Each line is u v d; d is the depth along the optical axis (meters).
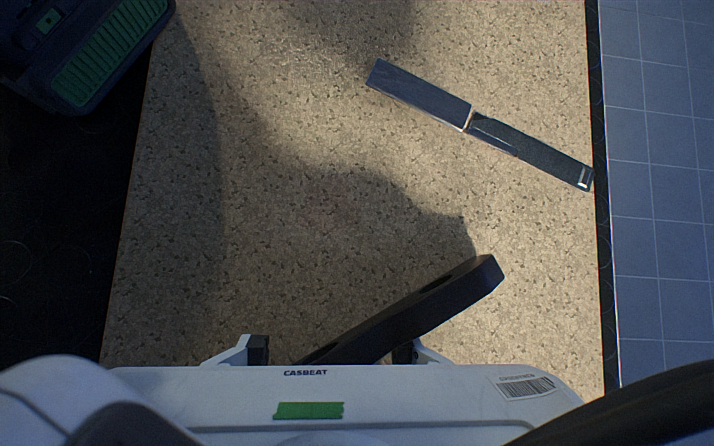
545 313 0.247
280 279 0.226
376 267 0.236
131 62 0.228
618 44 1.419
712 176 1.384
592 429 0.066
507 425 0.133
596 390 0.244
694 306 1.285
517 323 0.243
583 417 0.073
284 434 0.124
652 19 1.463
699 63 1.462
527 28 0.282
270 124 0.240
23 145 0.219
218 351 0.214
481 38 0.274
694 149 1.392
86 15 0.193
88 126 0.226
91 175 0.222
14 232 0.211
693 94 1.433
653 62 1.429
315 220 0.235
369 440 0.104
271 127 0.240
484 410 0.137
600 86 0.286
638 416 0.063
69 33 0.191
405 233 0.242
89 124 0.226
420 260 0.240
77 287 0.211
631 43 1.429
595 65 0.288
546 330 0.245
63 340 0.206
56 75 0.194
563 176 0.264
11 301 0.205
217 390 0.141
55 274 0.210
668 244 1.310
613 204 1.303
